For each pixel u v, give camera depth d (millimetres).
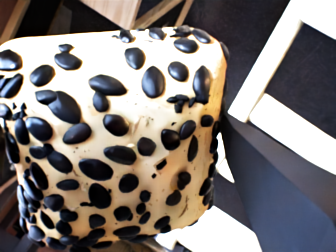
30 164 170
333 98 1634
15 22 1177
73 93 162
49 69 163
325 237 126
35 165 169
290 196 141
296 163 150
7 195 3053
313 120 1775
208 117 170
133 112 163
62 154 162
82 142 161
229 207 2745
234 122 179
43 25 1558
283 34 824
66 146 161
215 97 173
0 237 2976
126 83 165
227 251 729
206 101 165
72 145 161
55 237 185
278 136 794
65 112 158
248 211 173
